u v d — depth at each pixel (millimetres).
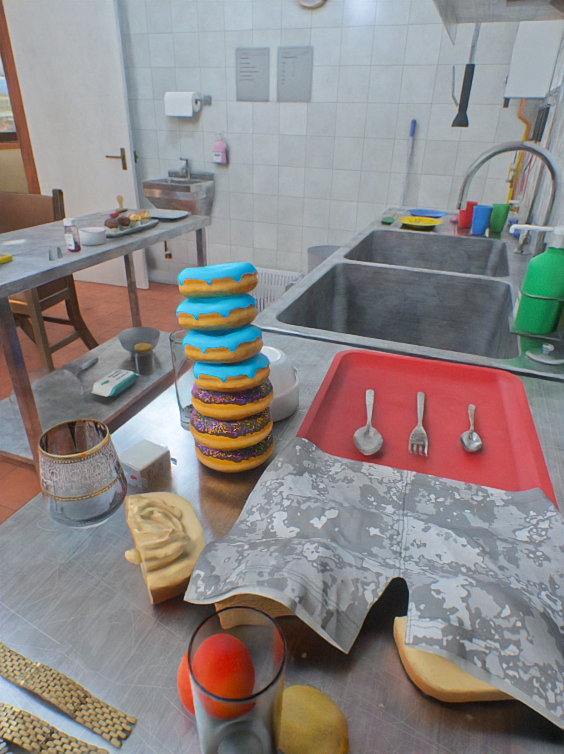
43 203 2409
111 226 1829
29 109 3657
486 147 2948
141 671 383
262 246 3758
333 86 3100
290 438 669
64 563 474
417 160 3113
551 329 1008
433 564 453
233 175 3593
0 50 3577
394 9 2814
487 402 763
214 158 3490
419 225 2057
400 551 471
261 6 3049
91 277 4178
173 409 728
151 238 1892
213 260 3967
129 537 505
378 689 375
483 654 359
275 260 3770
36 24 3357
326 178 3364
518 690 348
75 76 3435
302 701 322
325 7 2930
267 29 3093
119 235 1845
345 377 823
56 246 1692
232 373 543
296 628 419
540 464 595
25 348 2998
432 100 2942
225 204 3716
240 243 3814
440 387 803
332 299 1544
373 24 2881
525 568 455
